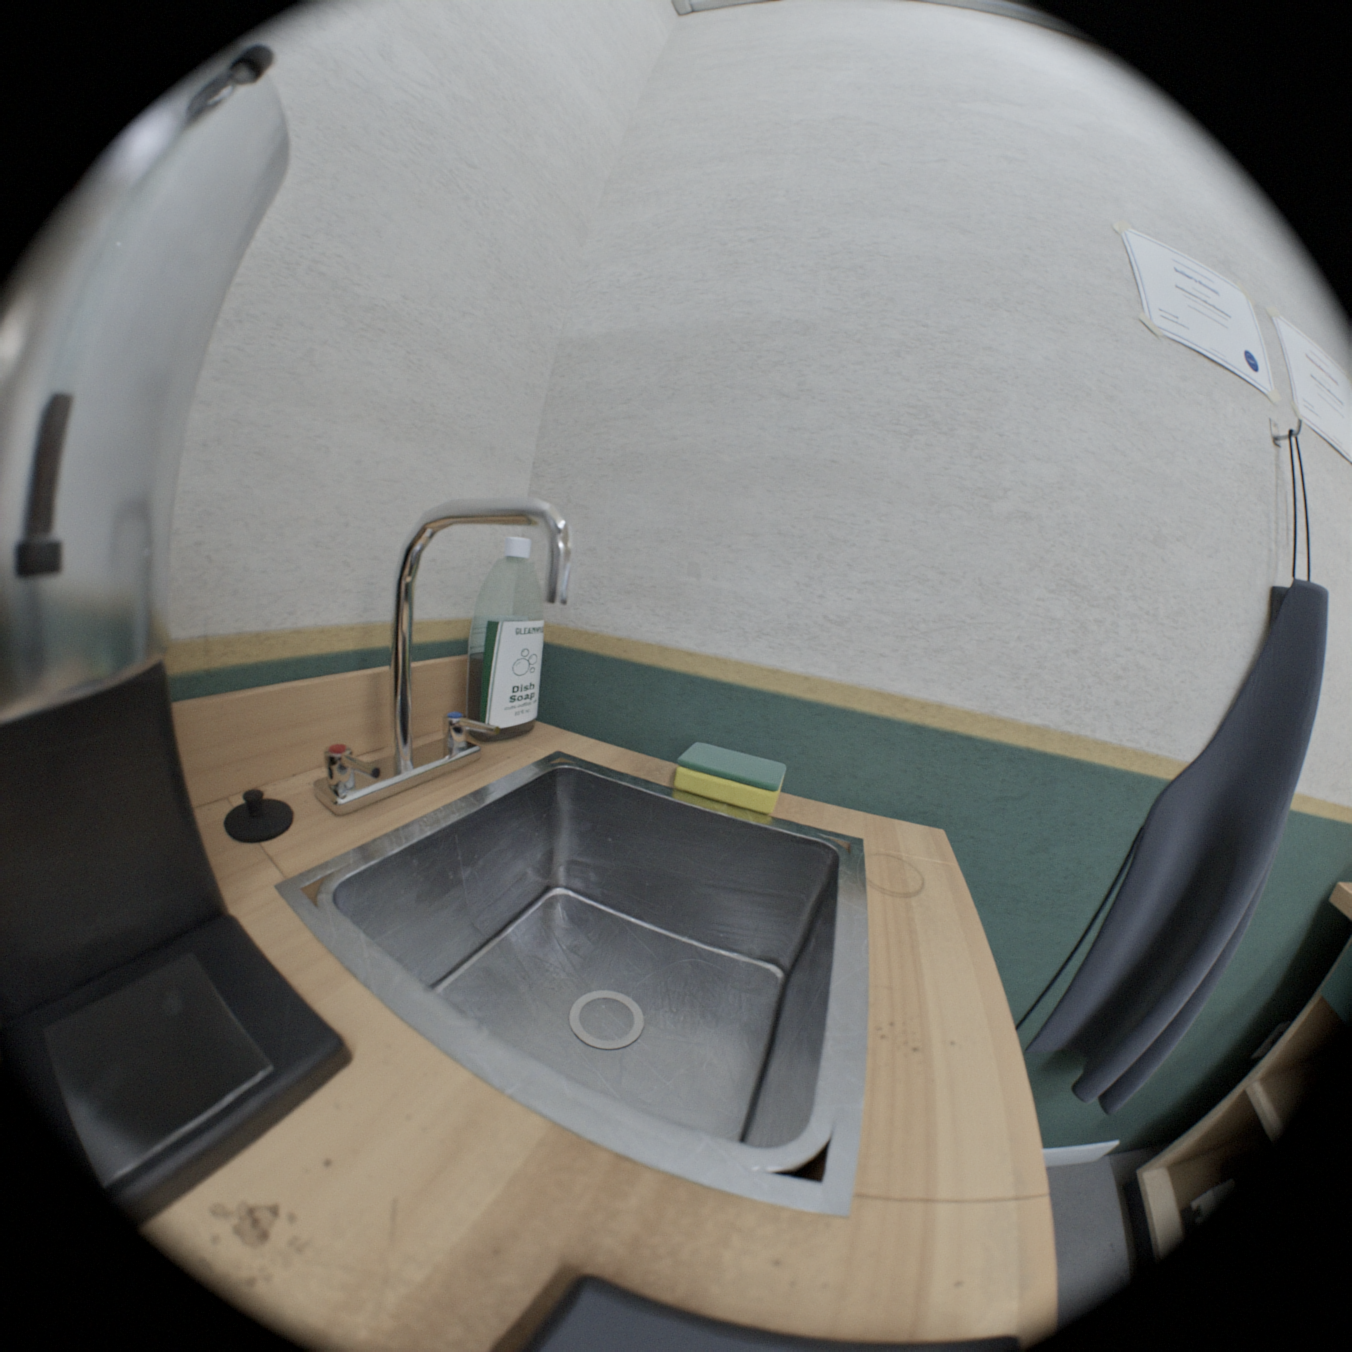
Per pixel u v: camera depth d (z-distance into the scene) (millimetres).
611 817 462
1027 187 223
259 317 180
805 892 391
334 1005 136
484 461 485
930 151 261
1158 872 305
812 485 441
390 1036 133
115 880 81
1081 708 355
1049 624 362
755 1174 97
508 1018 303
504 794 384
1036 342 303
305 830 254
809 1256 57
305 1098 82
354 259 225
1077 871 366
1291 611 167
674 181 413
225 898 162
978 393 350
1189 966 212
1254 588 219
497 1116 111
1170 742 303
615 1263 57
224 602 243
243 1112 55
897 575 423
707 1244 66
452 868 327
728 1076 274
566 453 546
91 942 59
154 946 92
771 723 497
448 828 318
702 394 468
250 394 207
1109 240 197
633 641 547
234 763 256
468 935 356
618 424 513
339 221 188
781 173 357
